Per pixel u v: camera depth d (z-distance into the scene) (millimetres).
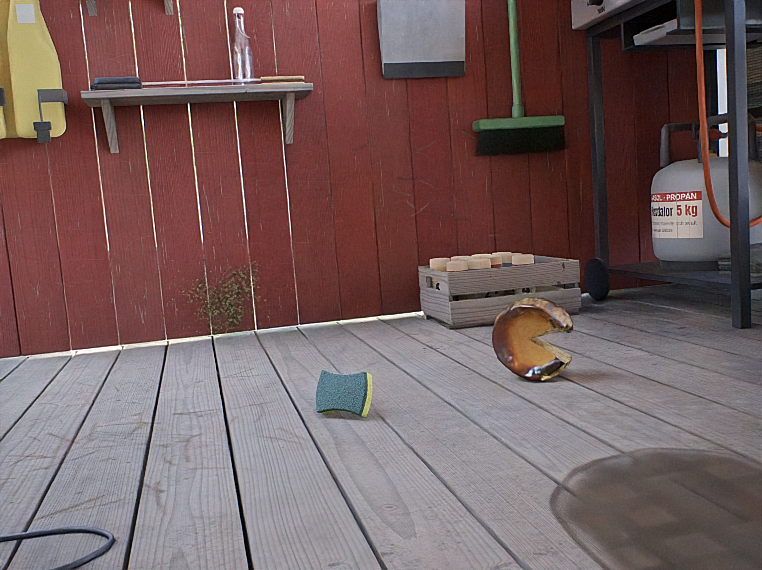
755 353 1451
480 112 2226
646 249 2405
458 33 2146
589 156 2326
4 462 1120
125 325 2032
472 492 874
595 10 2055
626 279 2397
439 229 2227
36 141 1937
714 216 1930
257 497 908
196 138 2034
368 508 851
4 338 1960
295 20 2070
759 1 1836
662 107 2374
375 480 935
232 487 948
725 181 1916
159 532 828
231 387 1495
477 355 1622
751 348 1496
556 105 2284
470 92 2213
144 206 2016
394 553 737
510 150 2184
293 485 939
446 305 1963
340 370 1577
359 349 1788
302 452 1064
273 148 2087
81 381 1660
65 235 1974
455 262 1966
